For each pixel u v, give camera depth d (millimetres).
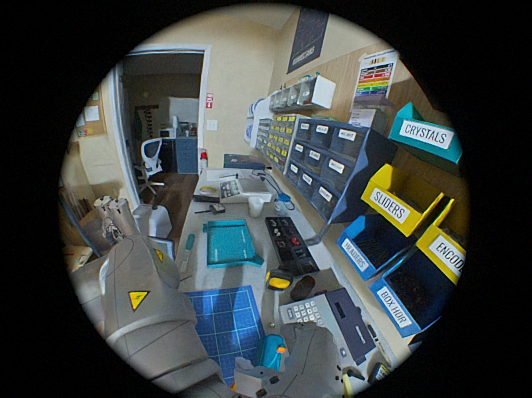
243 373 77
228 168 1143
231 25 705
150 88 2021
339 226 483
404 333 108
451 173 137
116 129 939
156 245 116
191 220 542
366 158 242
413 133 116
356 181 274
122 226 809
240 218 613
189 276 342
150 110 2253
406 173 219
